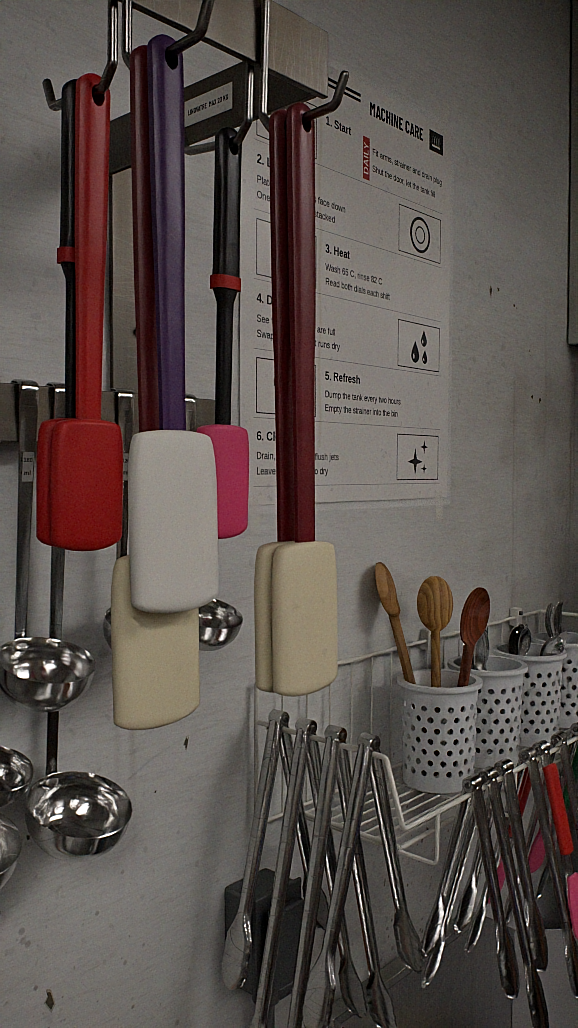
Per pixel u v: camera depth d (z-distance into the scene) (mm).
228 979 947
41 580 813
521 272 1473
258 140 996
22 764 750
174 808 945
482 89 1359
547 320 1550
